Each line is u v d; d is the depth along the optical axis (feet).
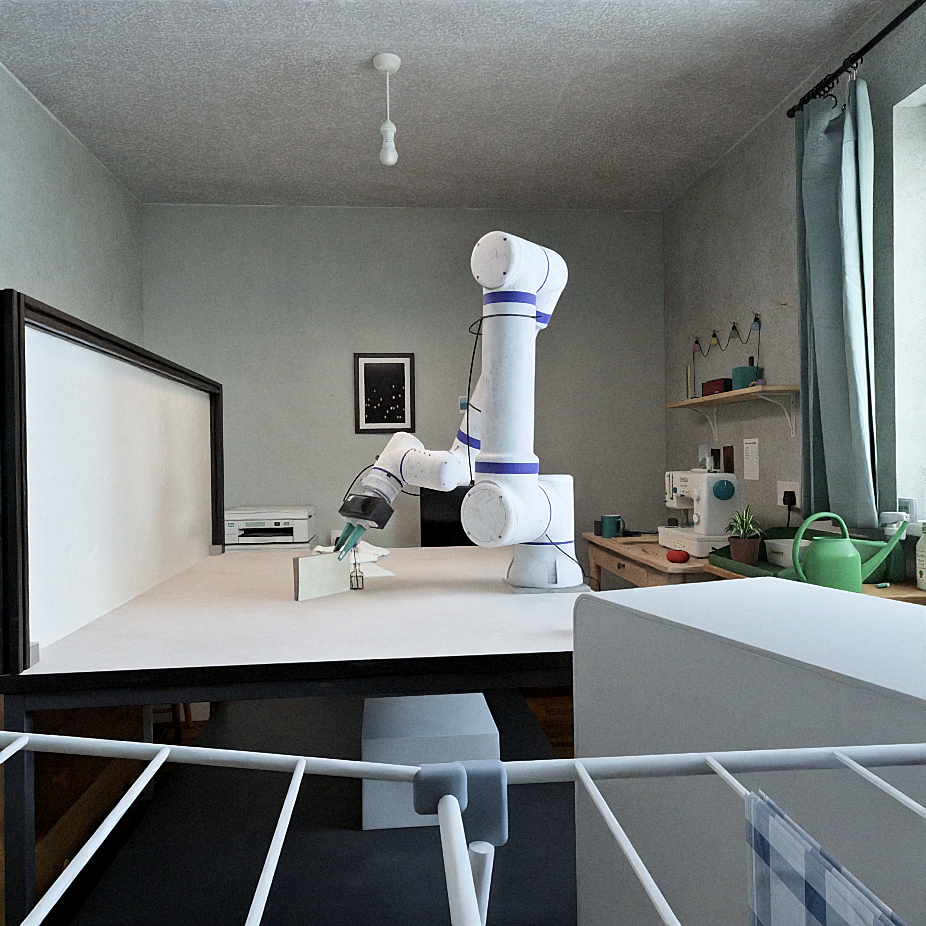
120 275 11.171
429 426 12.543
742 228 9.979
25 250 8.306
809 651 2.736
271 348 12.322
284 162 10.564
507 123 9.431
